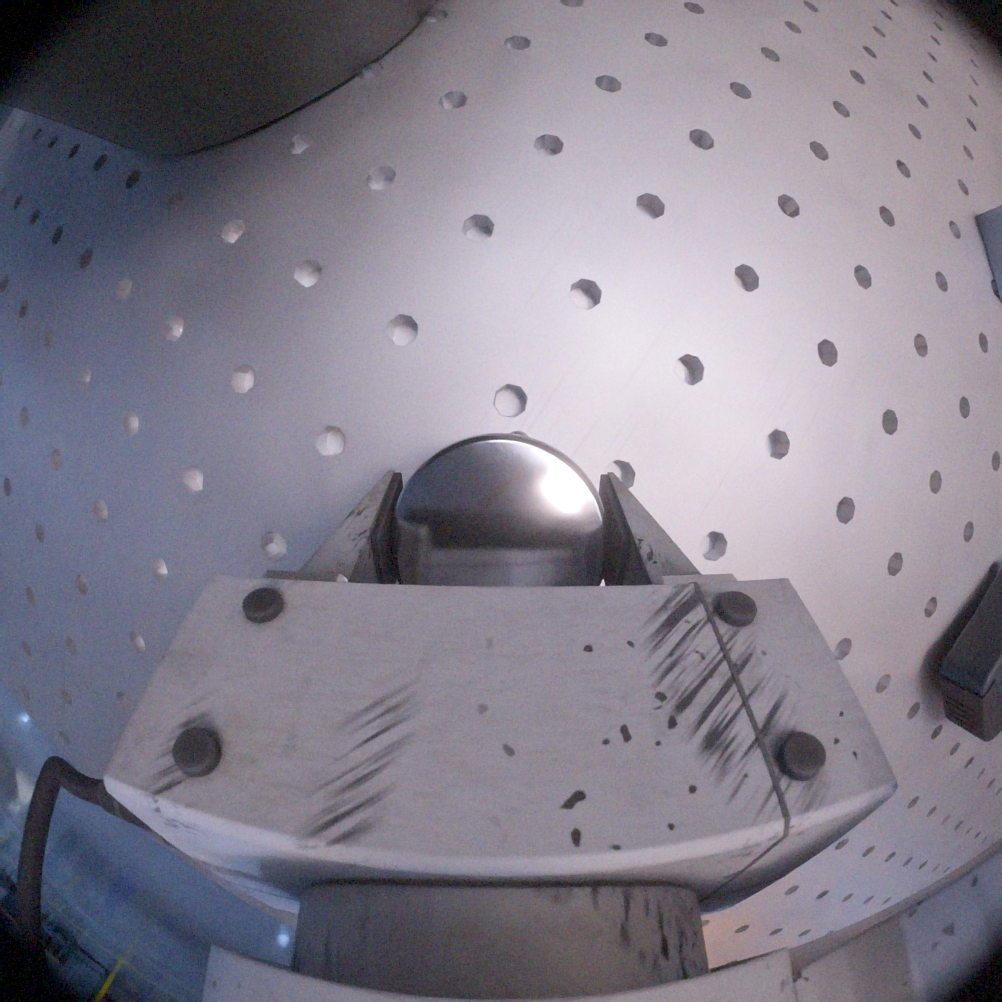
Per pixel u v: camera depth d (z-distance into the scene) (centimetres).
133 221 16.6
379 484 13.0
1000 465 18.5
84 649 19.7
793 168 16.6
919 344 18.2
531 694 5.3
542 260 17.4
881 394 18.0
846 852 22.1
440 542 12.0
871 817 21.7
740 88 16.3
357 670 5.5
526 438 11.9
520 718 5.0
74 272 16.8
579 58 15.9
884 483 18.6
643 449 18.4
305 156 16.5
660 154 16.7
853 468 18.5
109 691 20.0
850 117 15.8
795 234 17.1
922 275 17.1
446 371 18.0
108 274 17.0
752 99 16.0
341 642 5.9
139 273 17.1
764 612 6.4
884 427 19.2
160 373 17.8
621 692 5.3
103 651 19.7
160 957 140.0
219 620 6.0
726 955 23.7
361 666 5.6
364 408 18.1
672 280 17.5
